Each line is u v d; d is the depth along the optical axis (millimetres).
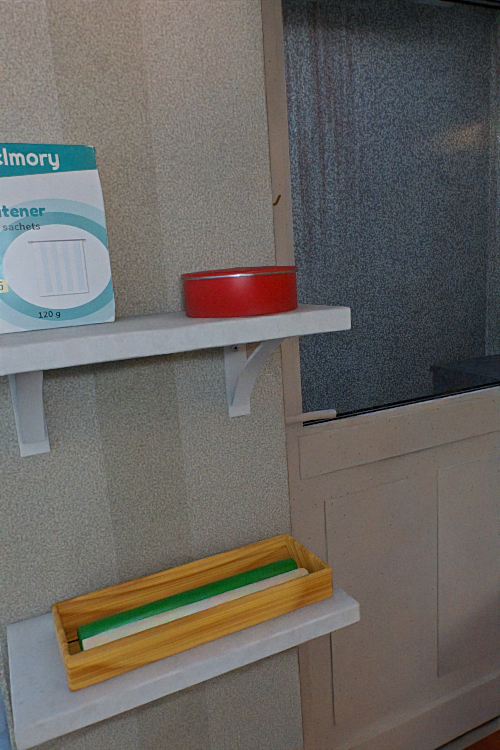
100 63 467
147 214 502
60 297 436
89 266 442
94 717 408
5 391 476
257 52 522
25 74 446
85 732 555
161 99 492
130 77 478
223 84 513
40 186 418
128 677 428
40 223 422
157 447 540
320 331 438
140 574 553
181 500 559
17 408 478
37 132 456
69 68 458
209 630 460
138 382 522
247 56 519
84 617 492
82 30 457
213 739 621
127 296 506
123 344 375
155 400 532
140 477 537
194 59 499
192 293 442
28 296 426
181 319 440
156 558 558
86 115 469
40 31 446
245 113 526
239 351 557
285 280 438
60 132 463
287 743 666
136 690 419
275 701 649
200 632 456
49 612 521
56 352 358
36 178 416
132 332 377
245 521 595
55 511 509
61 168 423
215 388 557
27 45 443
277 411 590
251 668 627
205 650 452
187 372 542
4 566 498
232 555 549
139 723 578
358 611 499
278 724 656
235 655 451
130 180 491
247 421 577
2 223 410
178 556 567
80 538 523
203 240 528
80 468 513
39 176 417
